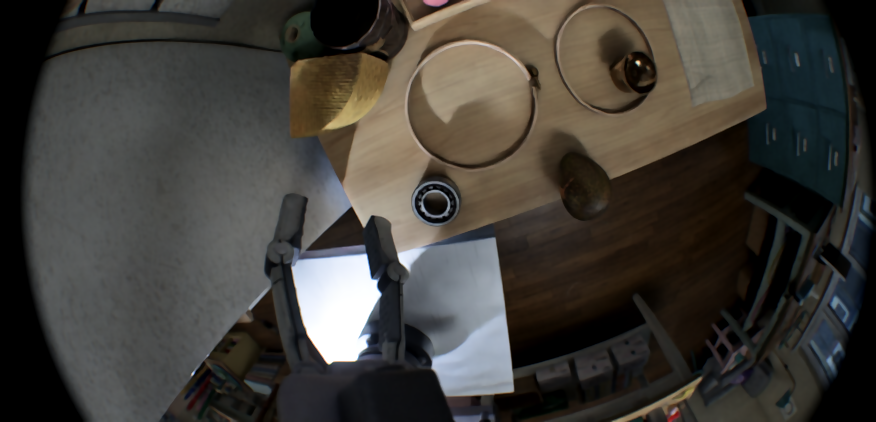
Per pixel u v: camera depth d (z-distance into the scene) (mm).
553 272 1373
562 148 354
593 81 315
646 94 274
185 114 187
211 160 219
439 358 614
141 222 120
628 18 268
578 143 349
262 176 295
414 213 411
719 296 1364
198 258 175
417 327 575
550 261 1349
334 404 52
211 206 207
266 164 307
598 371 1141
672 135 322
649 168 1114
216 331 163
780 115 570
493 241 476
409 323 573
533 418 2062
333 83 254
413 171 387
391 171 390
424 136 368
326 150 388
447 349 597
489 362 605
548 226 1279
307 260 539
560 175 339
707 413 1203
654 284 1355
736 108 277
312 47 282
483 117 351
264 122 320
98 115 71
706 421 1125
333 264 533
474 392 670
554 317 1493
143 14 80
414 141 371
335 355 668
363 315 581
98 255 66
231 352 1718
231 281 204
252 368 1787
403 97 351
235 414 1434
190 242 171
